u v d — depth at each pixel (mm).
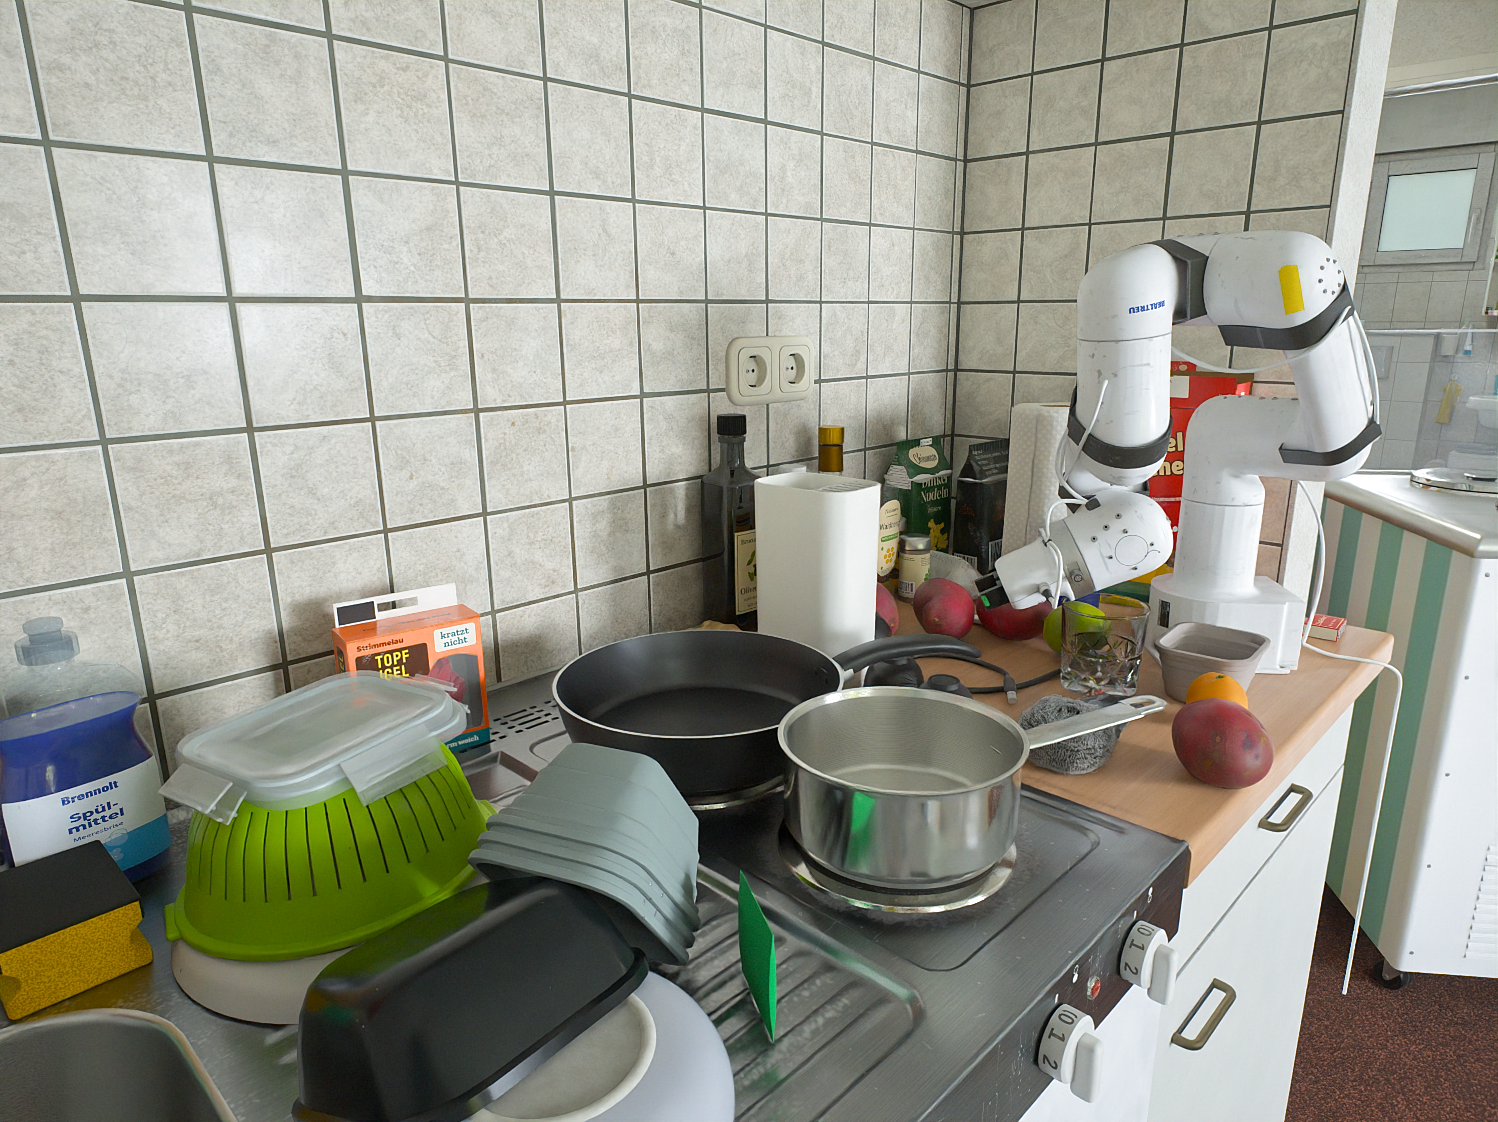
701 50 1008
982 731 687
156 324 695
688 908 530
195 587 745
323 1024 418
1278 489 1175
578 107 913
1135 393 824
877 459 1358
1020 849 668
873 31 1196
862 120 1209
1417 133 4767
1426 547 1683
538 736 847
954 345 1449
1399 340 4882
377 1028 390
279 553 787
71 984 535
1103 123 1237
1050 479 1162
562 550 991
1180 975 768
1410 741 1718
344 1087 400
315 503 800
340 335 791
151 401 702
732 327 1109
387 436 834
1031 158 1313
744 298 1116
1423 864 1690
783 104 1106
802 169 1147
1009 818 603
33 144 628
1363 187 1135
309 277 765
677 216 1023
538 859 477
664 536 1090
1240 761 720
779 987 540
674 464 1083
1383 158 4933
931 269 1372
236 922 536
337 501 813
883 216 1273
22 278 635
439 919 463
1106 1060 635
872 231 1262
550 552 981
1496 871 1672
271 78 721
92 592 695
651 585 1090
